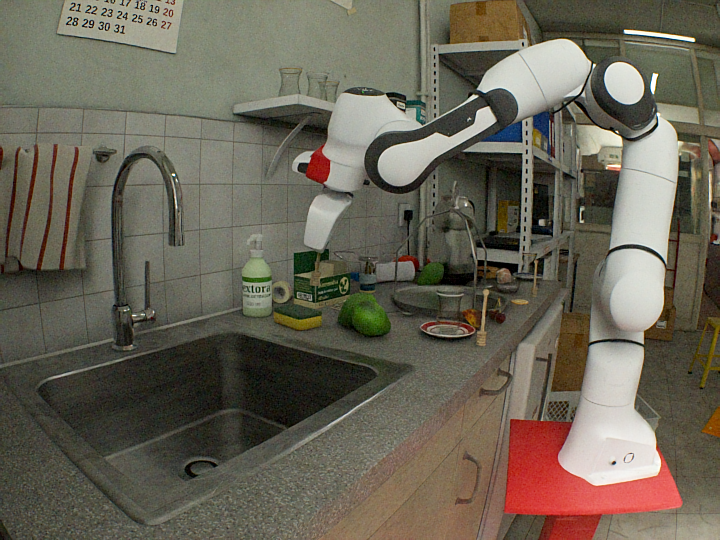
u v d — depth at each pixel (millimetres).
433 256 1536
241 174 1100
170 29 860
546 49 654
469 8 1841
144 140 858
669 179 604
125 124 813
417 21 1814
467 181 2430
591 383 707
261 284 1060
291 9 1173
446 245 1503
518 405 1150
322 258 1276
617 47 3946
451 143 689
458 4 1864
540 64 654
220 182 1048
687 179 3796
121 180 735
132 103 826
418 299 1272
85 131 739
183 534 335
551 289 1440
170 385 832
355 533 547
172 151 922
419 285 1425
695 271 3757
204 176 1005
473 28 1849
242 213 1118
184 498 385
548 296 1339
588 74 647
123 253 776
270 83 1153
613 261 647
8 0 519
